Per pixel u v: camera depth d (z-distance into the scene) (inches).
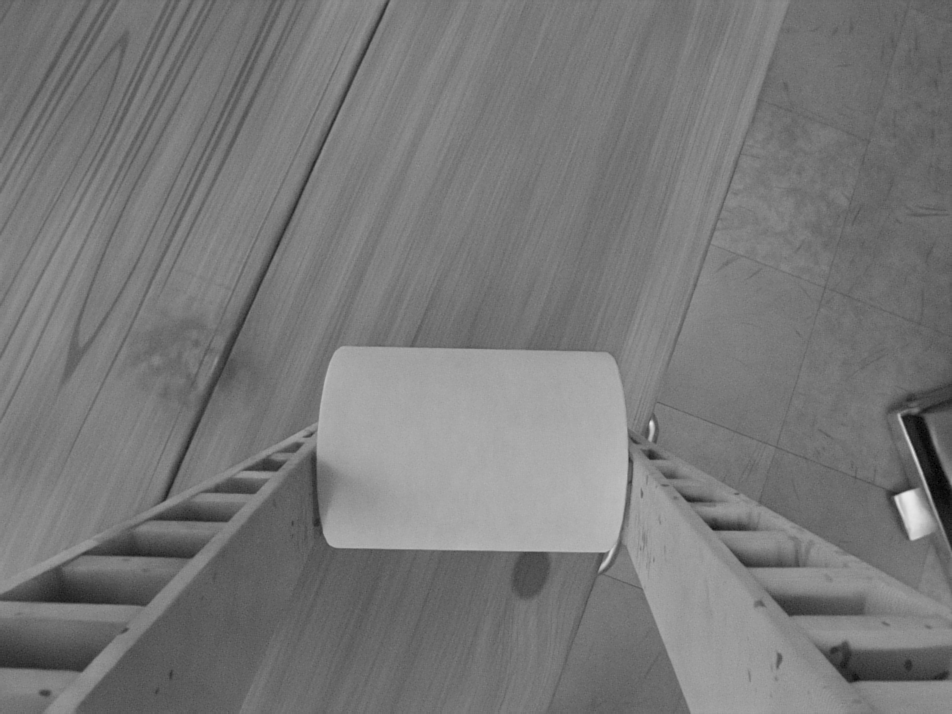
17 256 10.00
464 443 4.93
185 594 2.81
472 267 10.19
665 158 10.55
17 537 9.41
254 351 9.90
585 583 9.57
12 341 9.81
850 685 2.27
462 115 10.54
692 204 10.45
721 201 10.49
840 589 3.09
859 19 51.52
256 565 3.73
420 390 5.08
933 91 50.83
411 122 10.50
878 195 49.42
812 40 51.11
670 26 10.89
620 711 43.59
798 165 49.56
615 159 10.52
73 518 9.47
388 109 10.52
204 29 10.62
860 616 2.73
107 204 10.16
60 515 9.47
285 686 9.24
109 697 2.20
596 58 10.76
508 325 10.08
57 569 2.99
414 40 10.71
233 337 9.98
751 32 10.92
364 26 10.72
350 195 10.30
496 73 10.67
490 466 4.92
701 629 3.44
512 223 10.31
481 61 10.69
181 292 9.99
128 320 9.91
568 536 5.18
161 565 3.06
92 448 9.62
